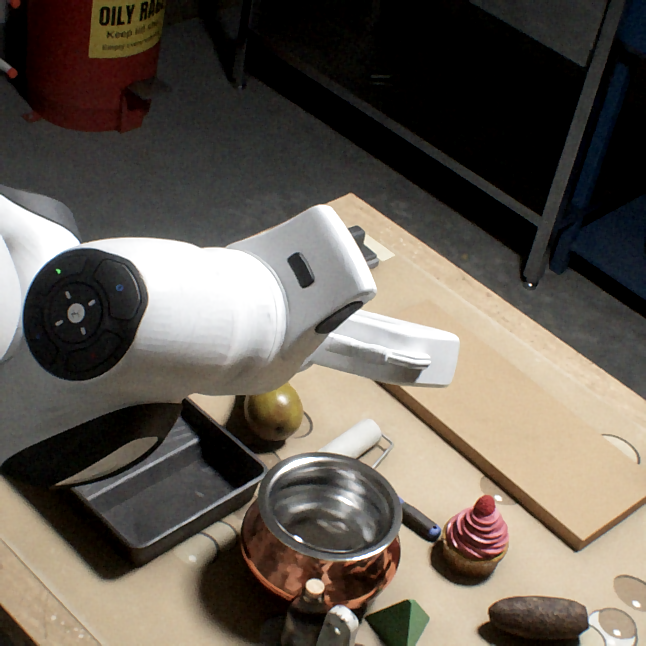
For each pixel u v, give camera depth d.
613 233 3.252
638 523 1.380
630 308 3.190
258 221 3.207
